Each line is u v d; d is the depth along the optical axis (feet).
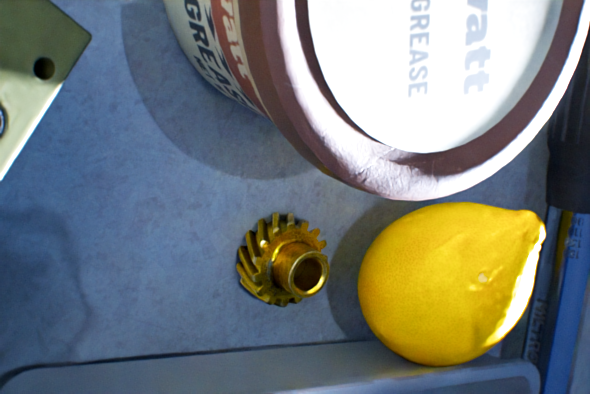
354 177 0.752
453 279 0.988
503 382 1.168
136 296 0.960
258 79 0.700
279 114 0.710
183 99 0.930
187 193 0.962
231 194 0.995
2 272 0.867
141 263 0.953
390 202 1.135
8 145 0.673
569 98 1.193
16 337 0.893
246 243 1.024
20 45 0.668
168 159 0.939
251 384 0.932
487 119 0.829
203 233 0.988
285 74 0.685
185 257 0.982
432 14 0.757
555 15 0.845
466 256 0.991
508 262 1.000
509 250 1.002
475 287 0.989
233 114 0.969
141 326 0.973
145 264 0.956
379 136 0.759
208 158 0.966
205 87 0.941
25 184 0.857
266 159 1.009
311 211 1.066
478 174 0.837
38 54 0.678
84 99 0.868
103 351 0.954
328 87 0.717
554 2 0.840
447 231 1.006
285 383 0.948
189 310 1.004
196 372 0.946
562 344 1.270
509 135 0.848
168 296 0.983
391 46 0.741
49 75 0.693
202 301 1.011
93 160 0.891
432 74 0.775
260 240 0.994
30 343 0.903
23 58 0.671
